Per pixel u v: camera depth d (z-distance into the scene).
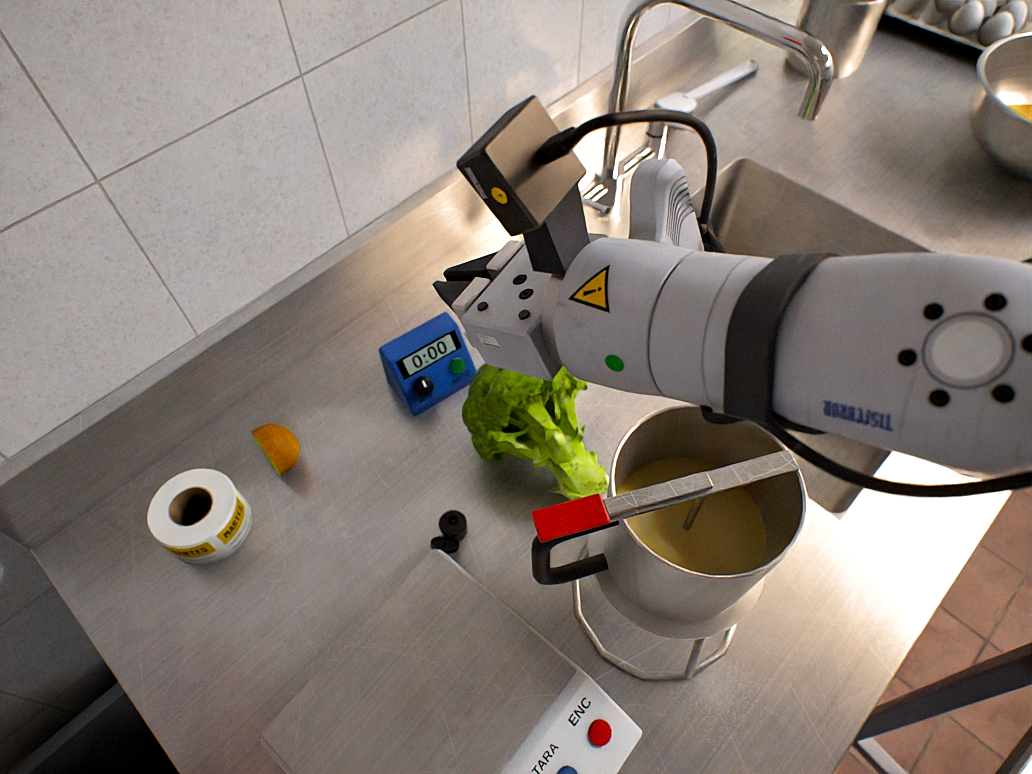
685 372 0.296
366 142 0.739
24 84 0.485
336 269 0.788
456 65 0.769
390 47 0.690
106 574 0.689
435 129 0.803
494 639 0.586
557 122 0.936
